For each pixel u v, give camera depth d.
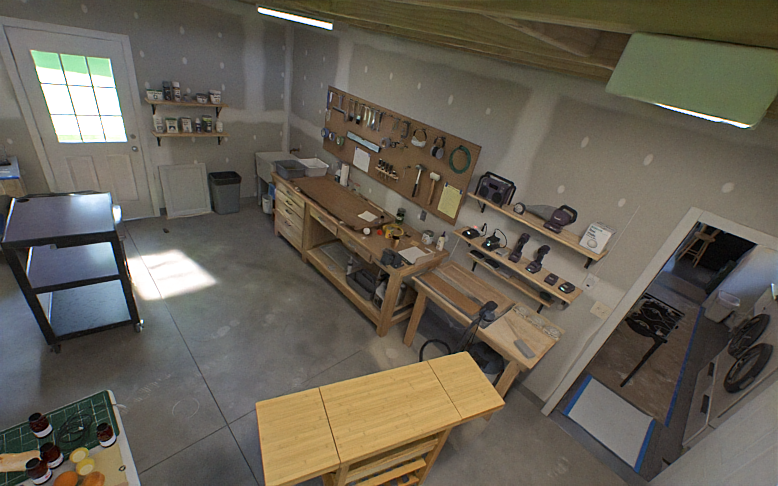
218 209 4.796
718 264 6.781
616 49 0.823
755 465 1.688
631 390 3.562
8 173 3.013
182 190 4.494
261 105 4.694
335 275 3.861
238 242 4.375
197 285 3.573
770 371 2.537
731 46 0.291
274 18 4.260
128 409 2.401
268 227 4.831
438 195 3.338
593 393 3.416
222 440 2.355
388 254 2.921
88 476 1.390
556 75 2.369
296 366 2.981
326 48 4.049
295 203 4.046
